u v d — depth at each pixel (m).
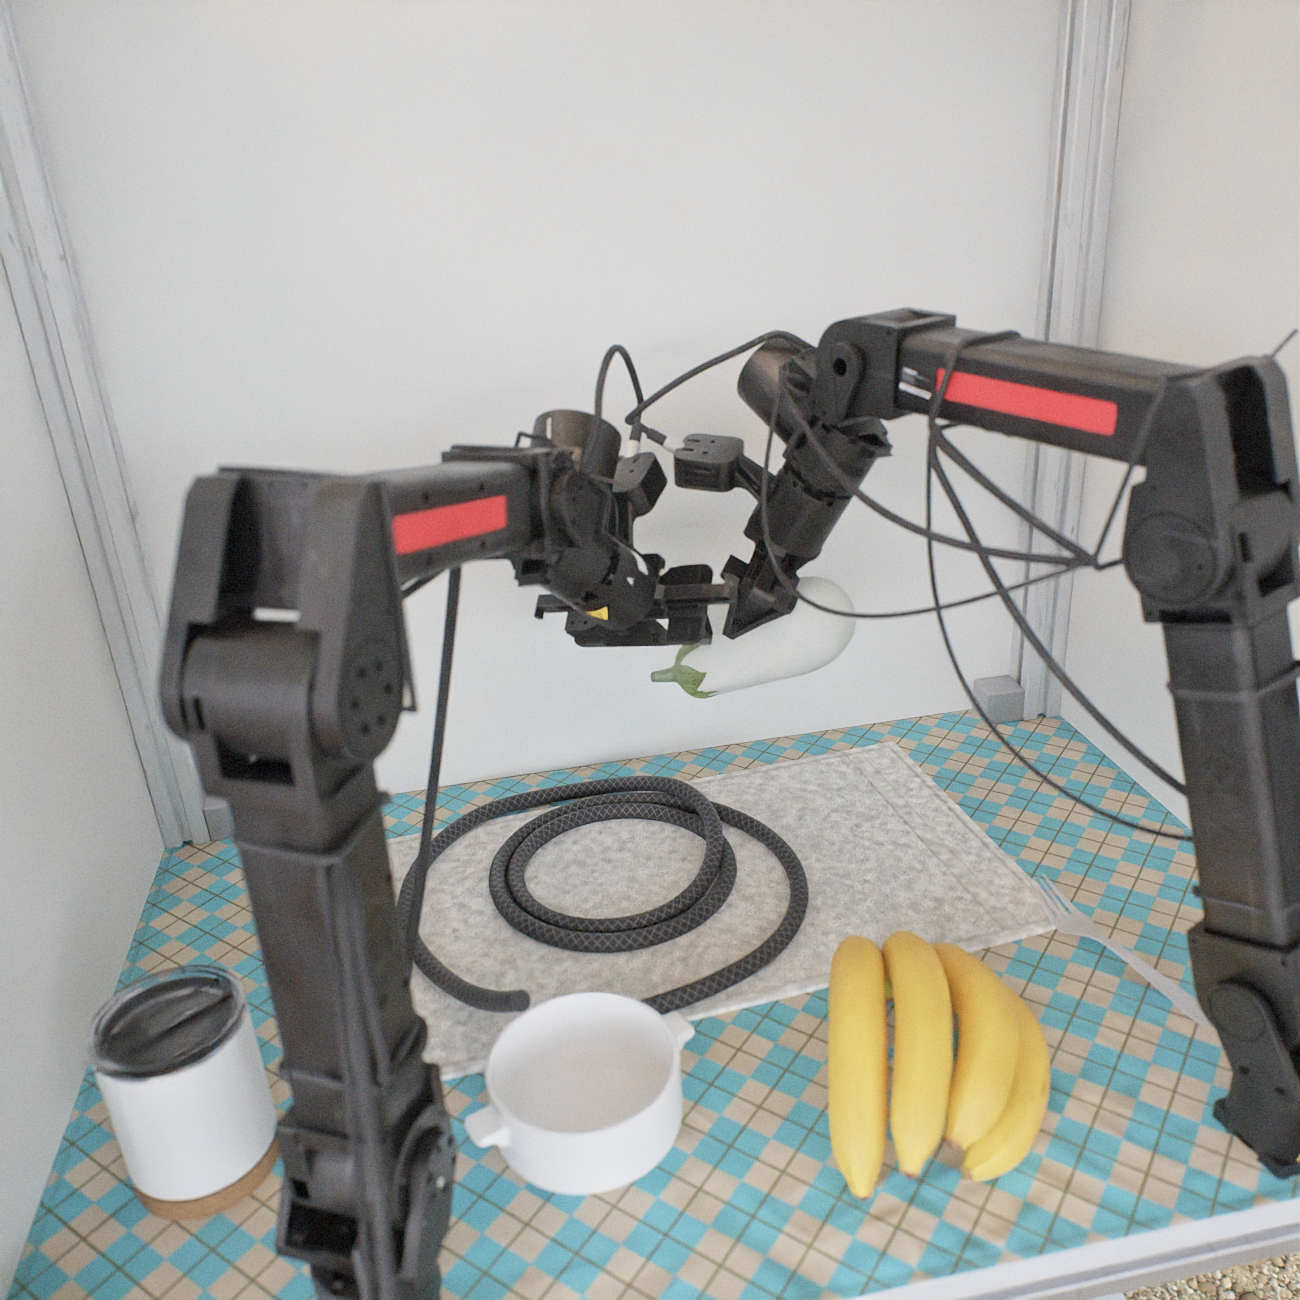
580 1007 0.760
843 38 0.921
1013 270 1.023
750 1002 0.815
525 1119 0.727
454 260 0.932
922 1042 0.670
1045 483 1.069
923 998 0.690
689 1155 0.701
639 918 0.886
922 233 0.995
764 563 0.850
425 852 0.730
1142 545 0.601
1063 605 1.125
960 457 0.680
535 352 0.973
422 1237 0.560
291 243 0.905
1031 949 0.854
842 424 0.766
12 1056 0.686
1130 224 0.953
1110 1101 0.720
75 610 0.896
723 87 0.919
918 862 0.954
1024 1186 0.667
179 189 0.875
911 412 0.727
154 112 0.852
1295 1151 0.656
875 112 0.948
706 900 0.901
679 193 0.944
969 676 1.185
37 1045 0.723
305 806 0.468
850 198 0.972
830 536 1.093
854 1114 0.664
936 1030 0.676
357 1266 0.561
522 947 0.884
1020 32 0.945
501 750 1.117
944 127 0.963
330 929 0.465
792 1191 0.673
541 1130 0.655
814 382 0.769
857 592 1.122
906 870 0.945
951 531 1.115
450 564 0.570
